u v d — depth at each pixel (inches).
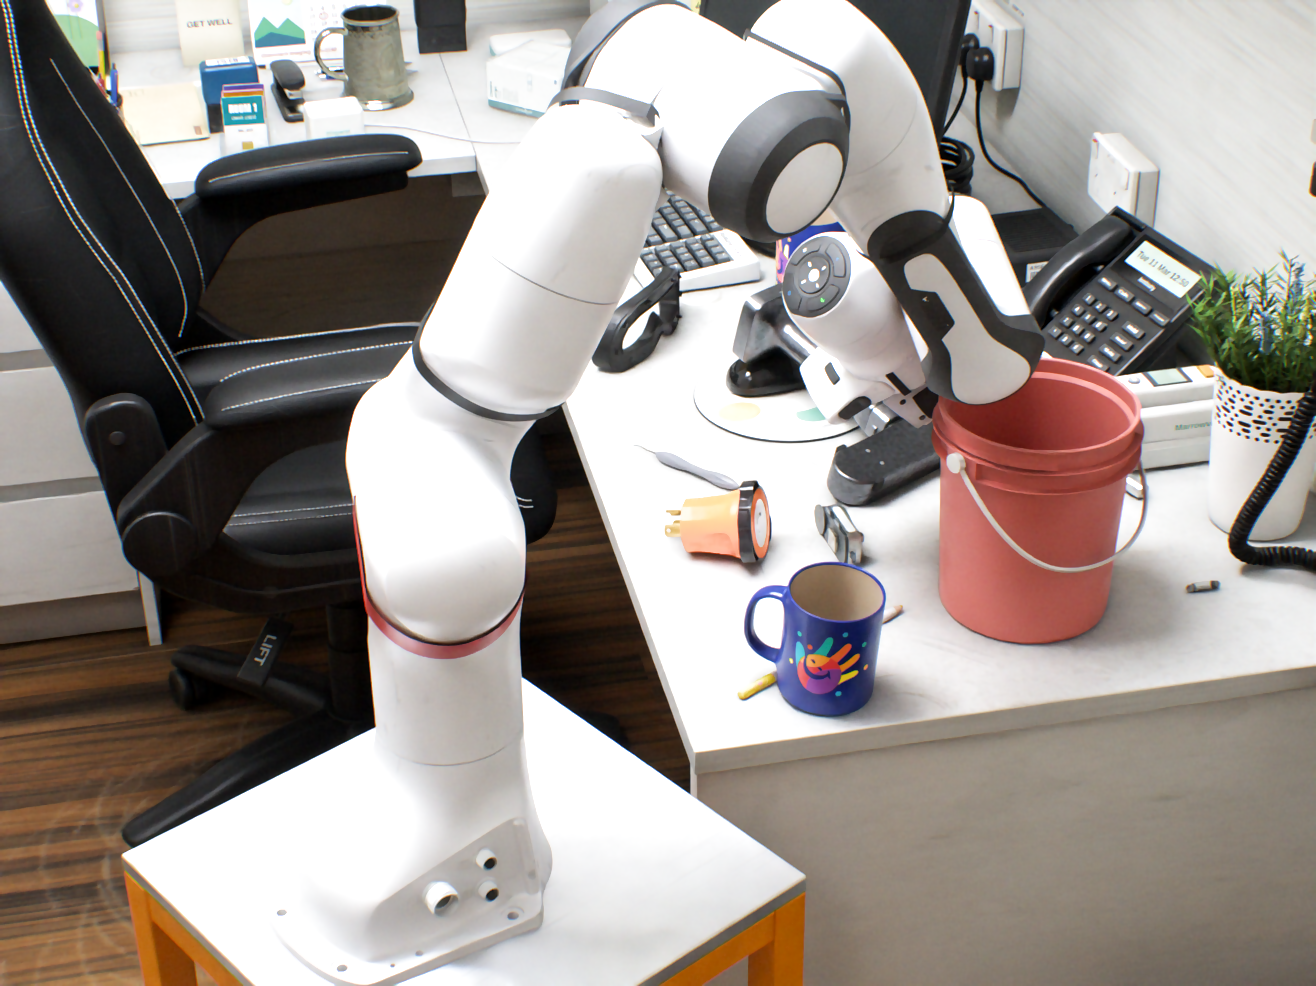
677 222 102.31
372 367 87.38
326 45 124.54
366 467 58.83
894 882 74.80
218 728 117.72
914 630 74.98
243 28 127.90
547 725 72.44
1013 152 110.35
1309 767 76.19
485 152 113.11
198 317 109.51
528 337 55.59
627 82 56.48
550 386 56.61
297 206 108.87
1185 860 77.20
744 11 104.24
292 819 68.39
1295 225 81.52
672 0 58.21
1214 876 77.90
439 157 112.63
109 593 124.54
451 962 62.75
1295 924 80.03
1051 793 74.26
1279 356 76.18
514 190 54.98
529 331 55.52
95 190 100.49
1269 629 74.77
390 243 134.14
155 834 104.66
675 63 56.02
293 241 132.75
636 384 90.78
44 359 115.28
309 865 62.96
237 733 117.32
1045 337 89.76
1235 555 77.36
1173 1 89.74
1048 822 74.90
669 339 94.32
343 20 117.26
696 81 55.56
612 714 118.37
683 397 89.75
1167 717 73.63
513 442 60.22
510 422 59.60
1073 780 74.17
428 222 133.97
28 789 113.39
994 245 69.18
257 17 123.34
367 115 117.90
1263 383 79.46
